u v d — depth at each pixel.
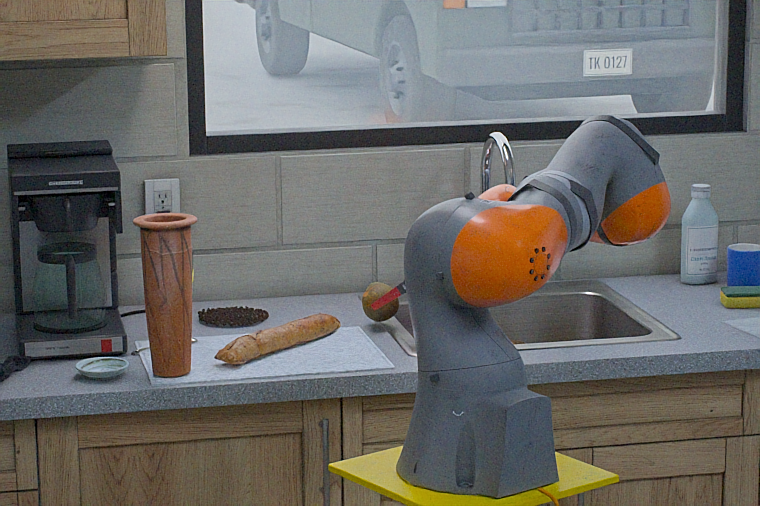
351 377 3.398
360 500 3.493
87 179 3.465
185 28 3.838
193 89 3.893
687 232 4.025
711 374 3.581
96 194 3.487
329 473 3.427
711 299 3.921
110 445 3.377
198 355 3.527
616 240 3.236
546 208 2.946
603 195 3.108
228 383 3.358
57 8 3.456
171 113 3.865
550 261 2.884
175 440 3.399
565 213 2.996
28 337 3.512
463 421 2.911
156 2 3.481
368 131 3.984
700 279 4.044
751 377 3.598
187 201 3.908
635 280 4.096
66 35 3.462
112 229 3.682
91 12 3.470
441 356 2.923
